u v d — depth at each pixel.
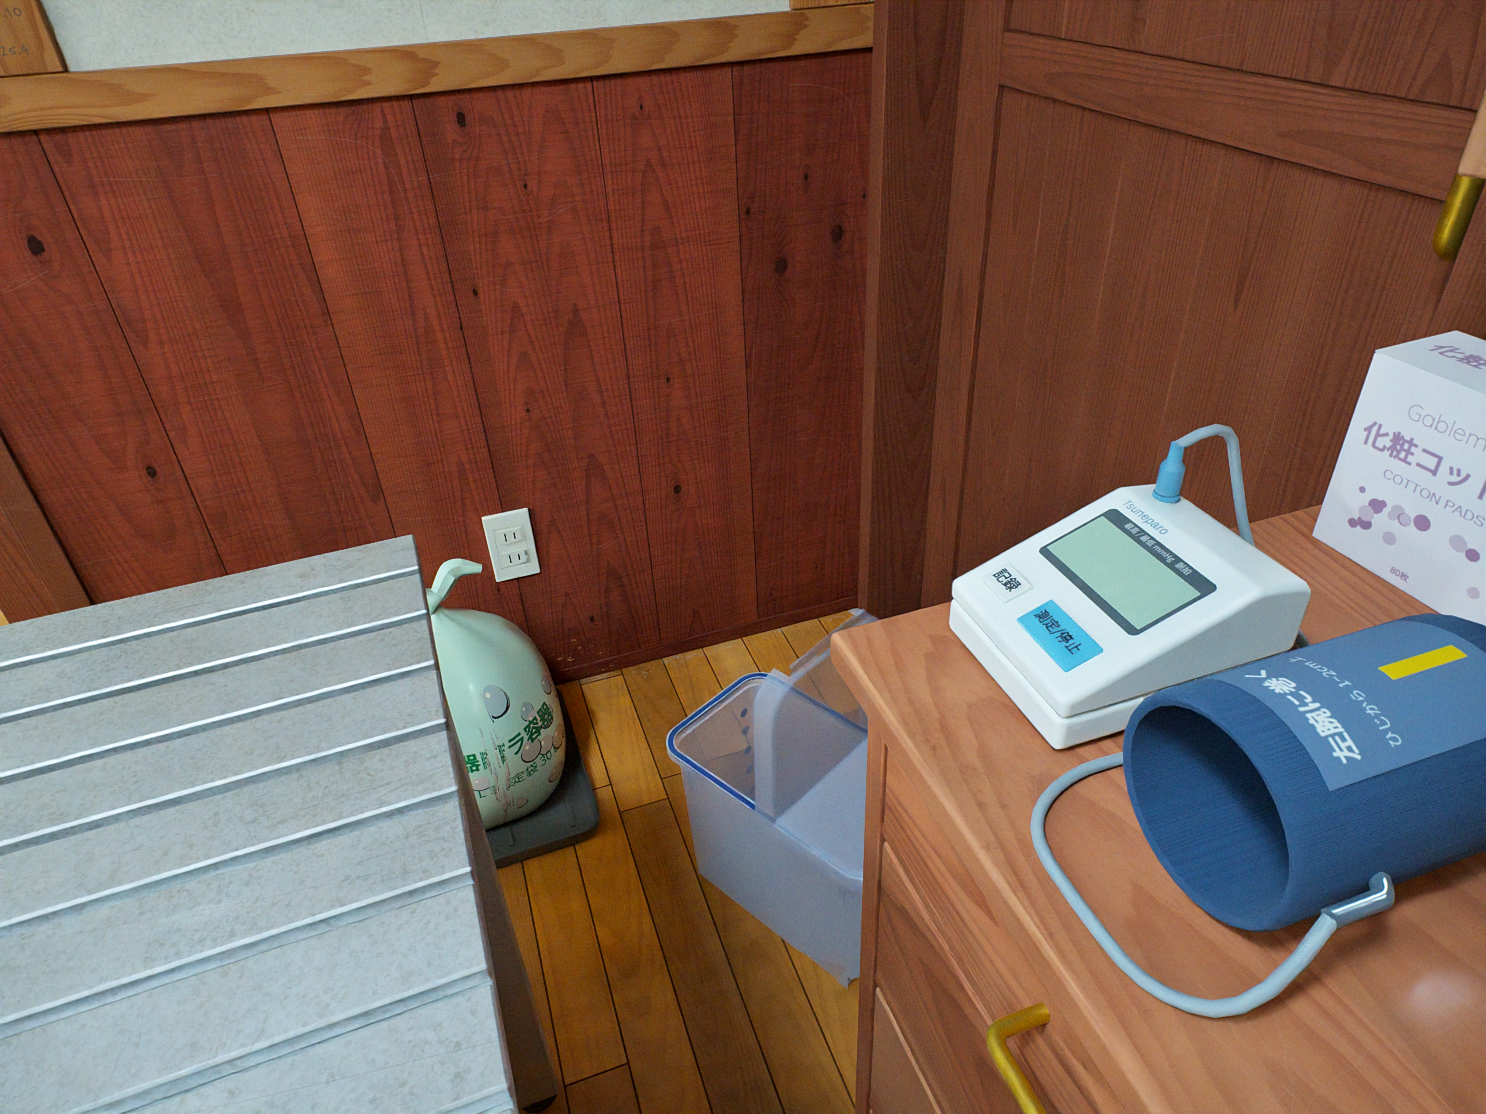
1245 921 0.385
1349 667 0.389
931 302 1.472
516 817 1.410
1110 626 0.487
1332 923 0.351
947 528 1.625
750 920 1.285
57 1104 0.392
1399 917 0.407
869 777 0.635
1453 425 0.531
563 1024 1.180
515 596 1.563
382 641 0.626
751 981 1.214
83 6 1.021
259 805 0.516
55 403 1.198
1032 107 1.183
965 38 1.267
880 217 1.373
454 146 1.194
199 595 0.678
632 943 1.265
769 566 1.705
